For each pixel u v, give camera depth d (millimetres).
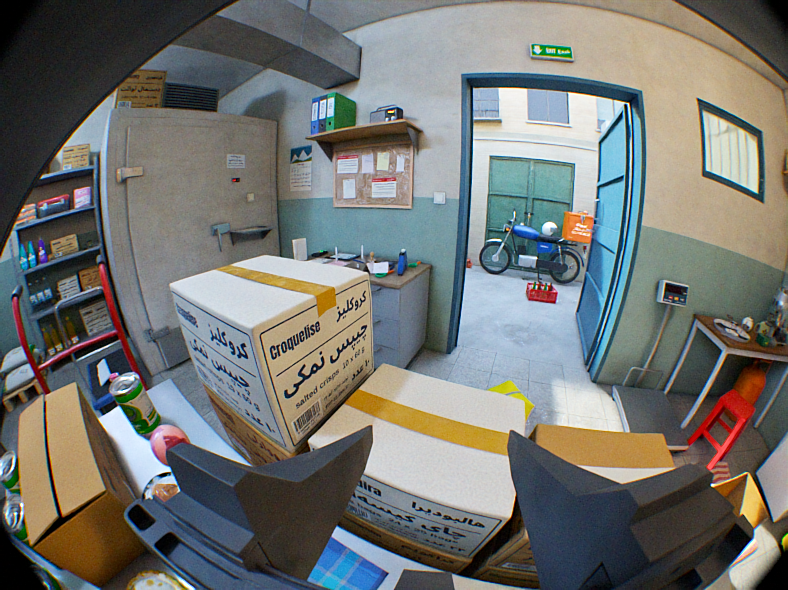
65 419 133
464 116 1530
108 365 1185
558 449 362
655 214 1144
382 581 171
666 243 1149
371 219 2080
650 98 895
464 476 296
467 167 1692
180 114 1299
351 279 479
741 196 690
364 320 542
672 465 235
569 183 3848
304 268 551
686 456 732
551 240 3771
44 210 803
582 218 3338
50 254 950
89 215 1474
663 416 1015
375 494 317
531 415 1414
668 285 1130
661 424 963
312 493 61
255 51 1067
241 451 576
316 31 1184
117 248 1129
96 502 78
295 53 1207
